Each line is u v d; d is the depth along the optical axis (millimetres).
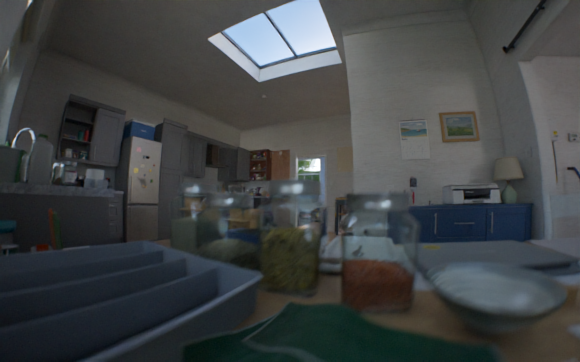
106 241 771
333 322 169
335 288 297
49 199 559
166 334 111
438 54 1793
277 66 3572
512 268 166
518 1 829
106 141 2754
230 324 181
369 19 2060
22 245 450
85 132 2507
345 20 2130
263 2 1904
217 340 155
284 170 5897
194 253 388
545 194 404
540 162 977
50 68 1982
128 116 3355
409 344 144
